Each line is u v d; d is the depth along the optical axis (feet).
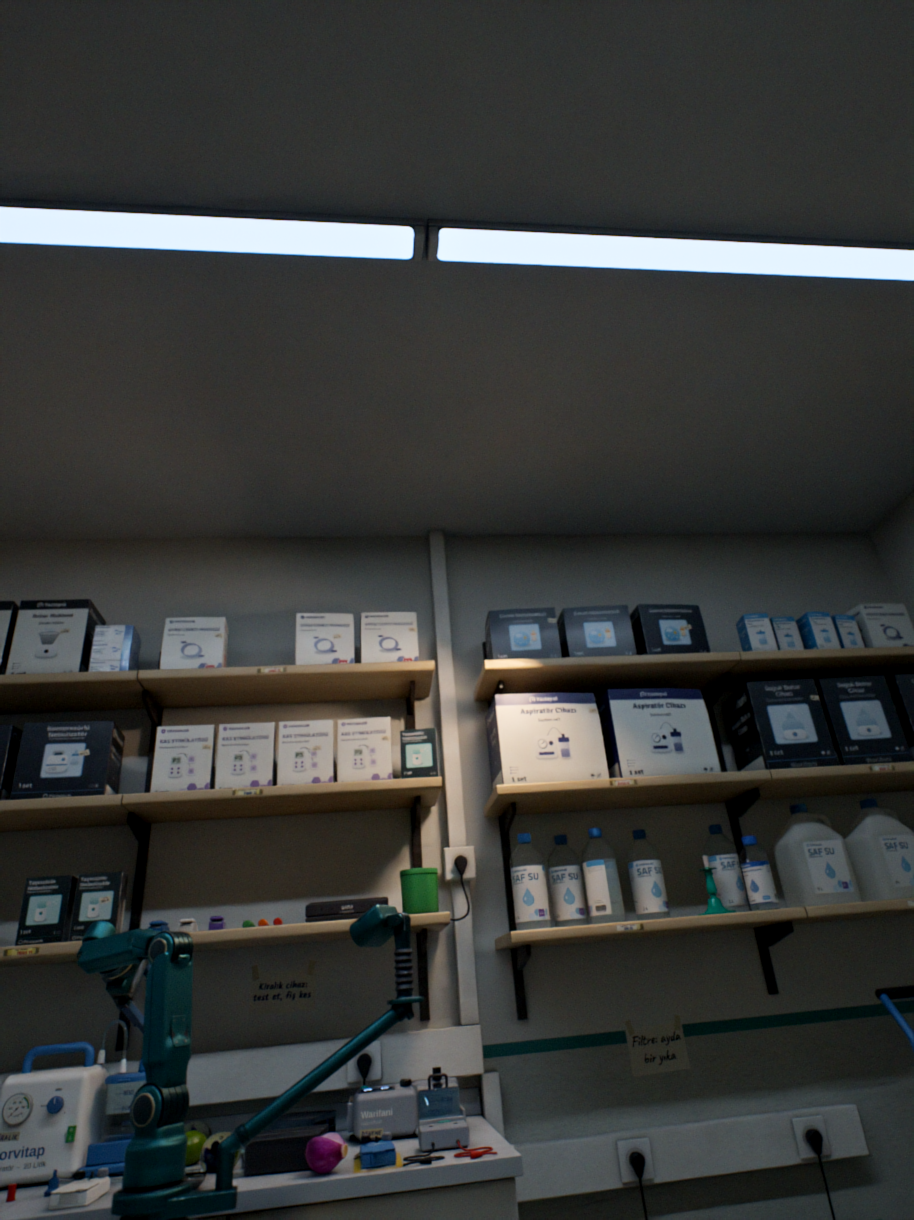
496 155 5.089
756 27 4.529
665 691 7.738
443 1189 4.779
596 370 6.959
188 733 7.215
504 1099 6.671
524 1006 6.980
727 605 9.258
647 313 6.412
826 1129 6.710
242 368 6.575
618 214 5.559
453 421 7.413
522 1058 6.829
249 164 5.003
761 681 7.916
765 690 7.873
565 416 7.486
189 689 7.454
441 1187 4.785
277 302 5.994
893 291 6.425
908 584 9.342
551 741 7.358
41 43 4.292
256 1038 6.664
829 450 8.355
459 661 8.513
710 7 4.415
